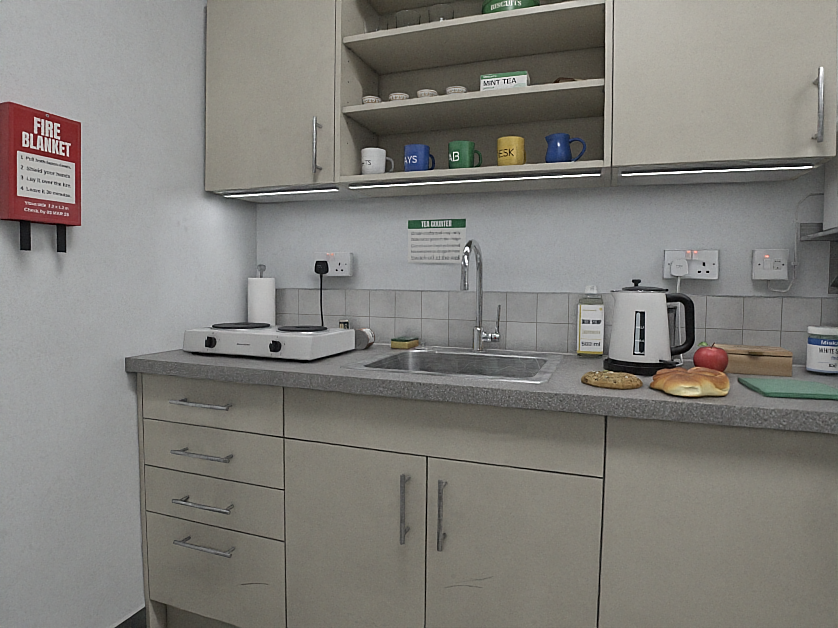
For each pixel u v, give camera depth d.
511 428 1.173
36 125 1.199
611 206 1.628
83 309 1.384
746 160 1.235
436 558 1.247
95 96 1.395
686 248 1.561
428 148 1.595
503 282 1.753
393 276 1.886
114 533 1.484
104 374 1.449
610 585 1.113
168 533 1.533
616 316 1.367
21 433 1.233
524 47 1.601
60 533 1.328
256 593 1.433
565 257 1.682
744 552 1.022
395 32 1.526
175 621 1.628
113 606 1.480
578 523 1.131
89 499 1.409
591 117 1.605
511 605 1.189
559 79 1.400
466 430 1.209
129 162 1.507
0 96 1.164
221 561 1.470
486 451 1.195
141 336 1.567
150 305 1.596
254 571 1.432
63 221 1.273
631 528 1.094
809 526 0.982
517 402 1.126
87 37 1.363
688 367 1.439
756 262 1.462
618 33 1.311
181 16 1.668
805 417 0.945
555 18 1.417
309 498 1.360
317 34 1.600
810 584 0.984
